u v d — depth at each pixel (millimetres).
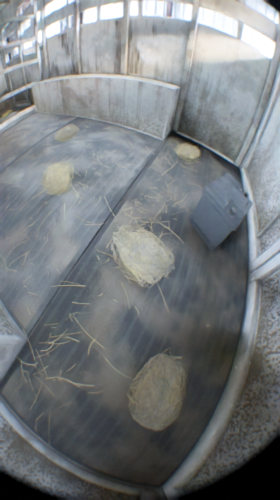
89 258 522
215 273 495
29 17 574
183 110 1034
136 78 910
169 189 725
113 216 626
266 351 208
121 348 368
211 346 351
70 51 1039
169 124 1018
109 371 327
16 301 412
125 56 888
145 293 463
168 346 368
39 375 291
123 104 1000
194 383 289
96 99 1075
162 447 158
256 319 338
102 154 876
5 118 1658
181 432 186
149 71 937
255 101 580
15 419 184
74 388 288
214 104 835
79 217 617
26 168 810
